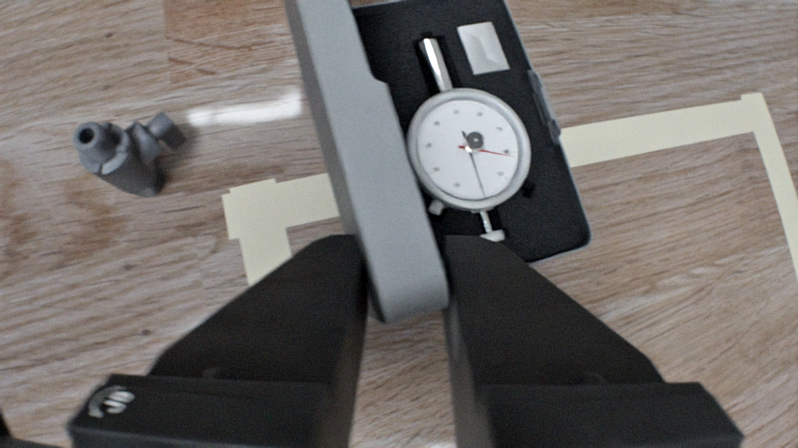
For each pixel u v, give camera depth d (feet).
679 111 0.911
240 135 0.781
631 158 0.875
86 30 0.777
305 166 0.786
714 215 0.880
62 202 0.719
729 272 0.863
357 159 0.360
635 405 0.196
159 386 0.206
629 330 0.812
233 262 0.743
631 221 0.850
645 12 0.949
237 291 0.736
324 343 0.278
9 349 0.664
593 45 0.910
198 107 0.780
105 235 0.721
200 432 0.180
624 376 0.248
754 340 0.845
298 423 0.188
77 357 0.681
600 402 0.199
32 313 0.681
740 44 0.979
